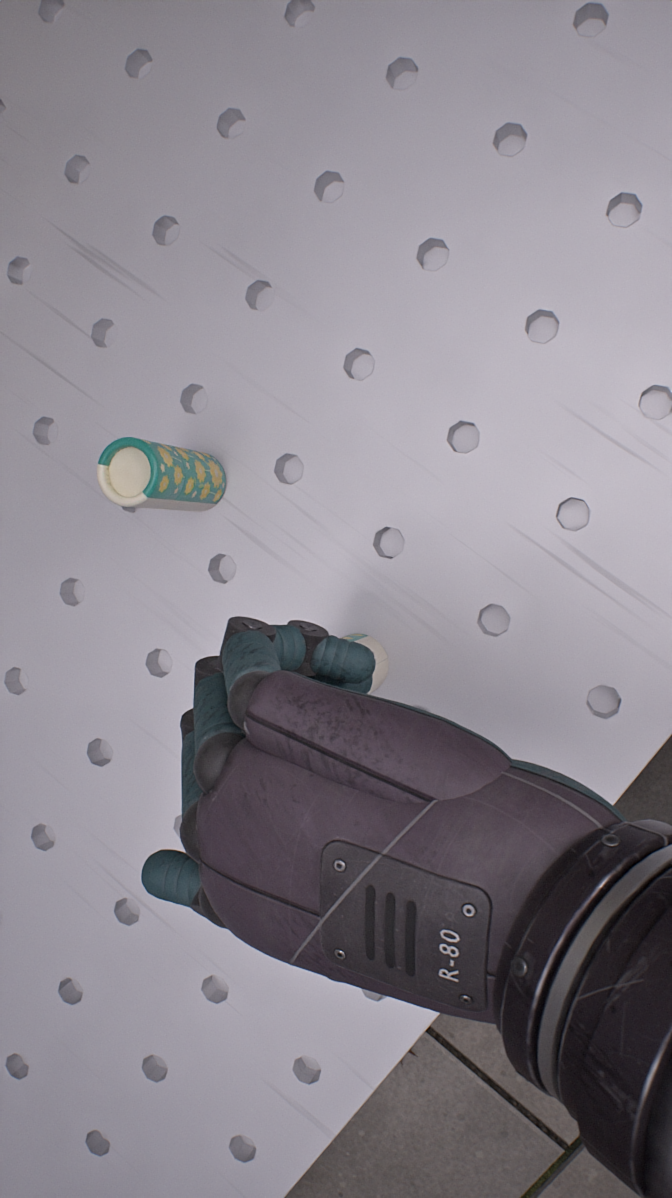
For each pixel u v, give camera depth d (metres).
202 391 0.429
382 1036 0.410
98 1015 0.448
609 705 0.387
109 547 0.433
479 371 0.382
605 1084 0.166
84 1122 0.454
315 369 0.401
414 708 0.227
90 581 0.436
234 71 0.404
